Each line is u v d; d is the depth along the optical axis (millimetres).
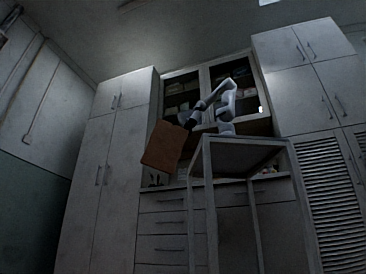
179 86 2362
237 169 1195
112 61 2788
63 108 2556
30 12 2079
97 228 1561
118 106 2122
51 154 2274
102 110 2252
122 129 1988
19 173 1869
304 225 715
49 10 2091
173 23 2315
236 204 1284
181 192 1457
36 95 2198
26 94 2076
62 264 1513
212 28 2369
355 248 937
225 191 1348
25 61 2103
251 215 1158
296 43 1722
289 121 1415
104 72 2961
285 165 1432
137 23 2306
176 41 2528
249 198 1202
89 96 3070
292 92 1512
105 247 1459
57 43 2487
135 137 1875
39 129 2175
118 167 1778
